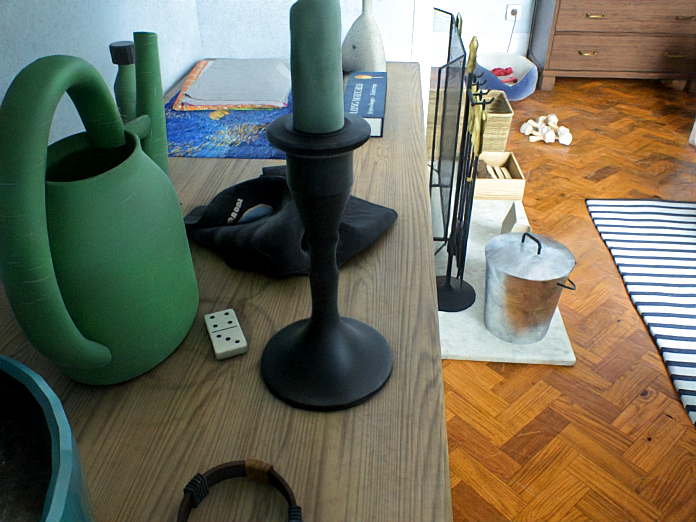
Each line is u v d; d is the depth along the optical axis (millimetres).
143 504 329
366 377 400
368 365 406
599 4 3082
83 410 387
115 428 375
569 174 2435
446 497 333
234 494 335
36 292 306
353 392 389
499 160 2361
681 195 2275
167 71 955
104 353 377
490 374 1470
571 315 1664
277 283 506
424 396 396
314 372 394
